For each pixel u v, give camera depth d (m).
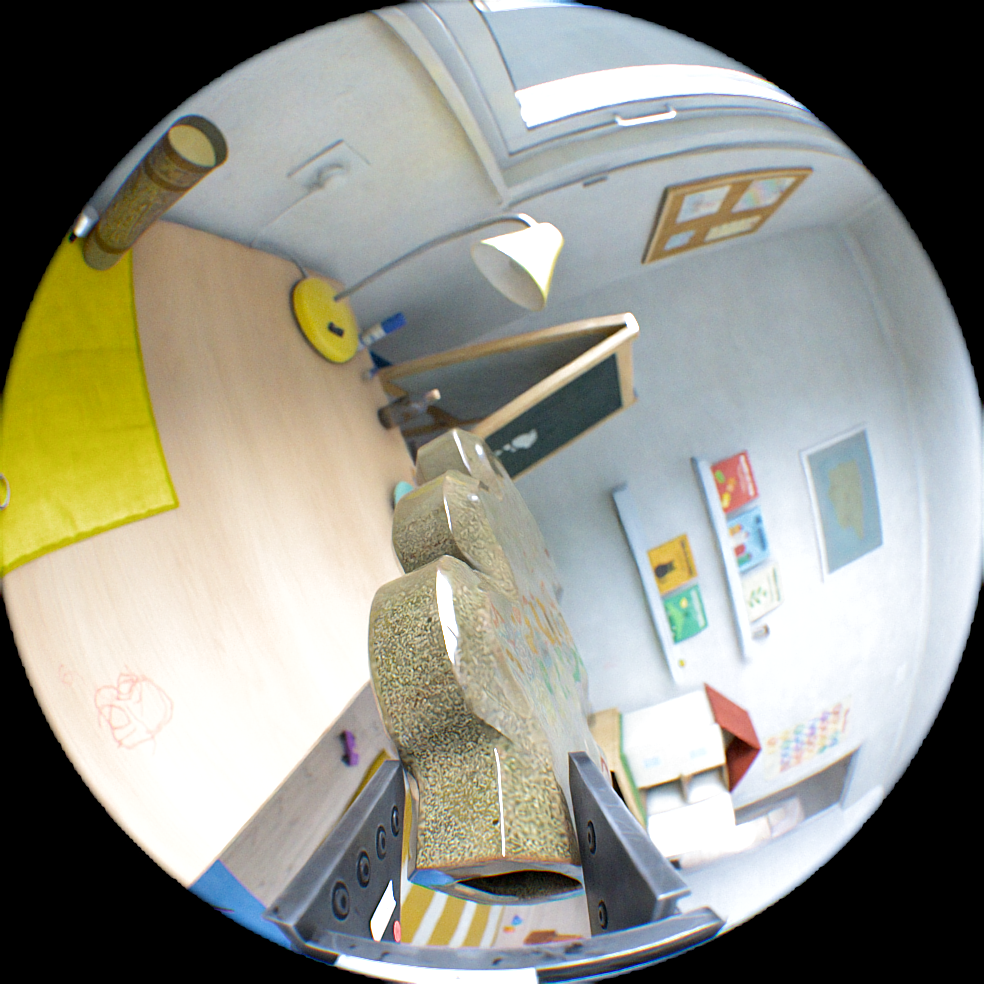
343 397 0.633
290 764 0.309
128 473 0.263
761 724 1.817
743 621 1.654
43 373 0.180
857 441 1.486
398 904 0.068
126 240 0.230
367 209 0.590
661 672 1.879
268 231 0.521
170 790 0.189
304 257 0.648
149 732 0.202
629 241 1.169
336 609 0.460
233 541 0.356
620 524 1.800
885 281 1.173
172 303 0.342
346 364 0.673
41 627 0.145
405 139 0.448
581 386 1.017
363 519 0.578
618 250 1.230
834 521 1.574
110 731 0.169
